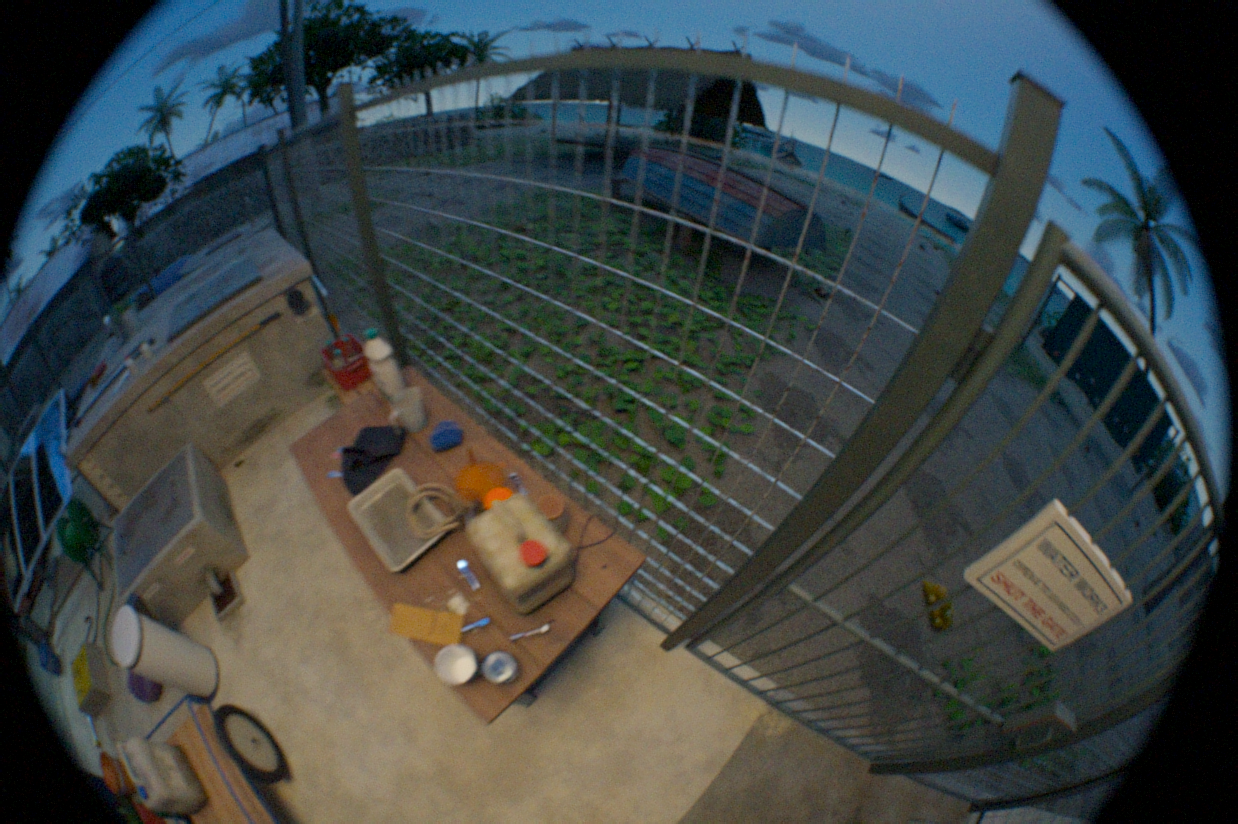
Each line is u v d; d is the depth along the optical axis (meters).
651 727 1.229
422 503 0.944
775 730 1.199
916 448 0.407
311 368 2.114
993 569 0.373
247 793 0.499
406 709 1.168
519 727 1.195
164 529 1.006
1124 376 0.130
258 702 0.978
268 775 0.641
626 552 0.917
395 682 1.237
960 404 0.331
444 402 1.208
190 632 1.049
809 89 0.245
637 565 0.896
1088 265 0.128
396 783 0.936
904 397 0.353
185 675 0.749
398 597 0.781
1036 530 0.295
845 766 1.035
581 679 1.354
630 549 0.923
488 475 0.974
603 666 1.397
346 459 0.983
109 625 0.728
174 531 1.021
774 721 1.228
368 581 0.793
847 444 0.468
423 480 1.005
